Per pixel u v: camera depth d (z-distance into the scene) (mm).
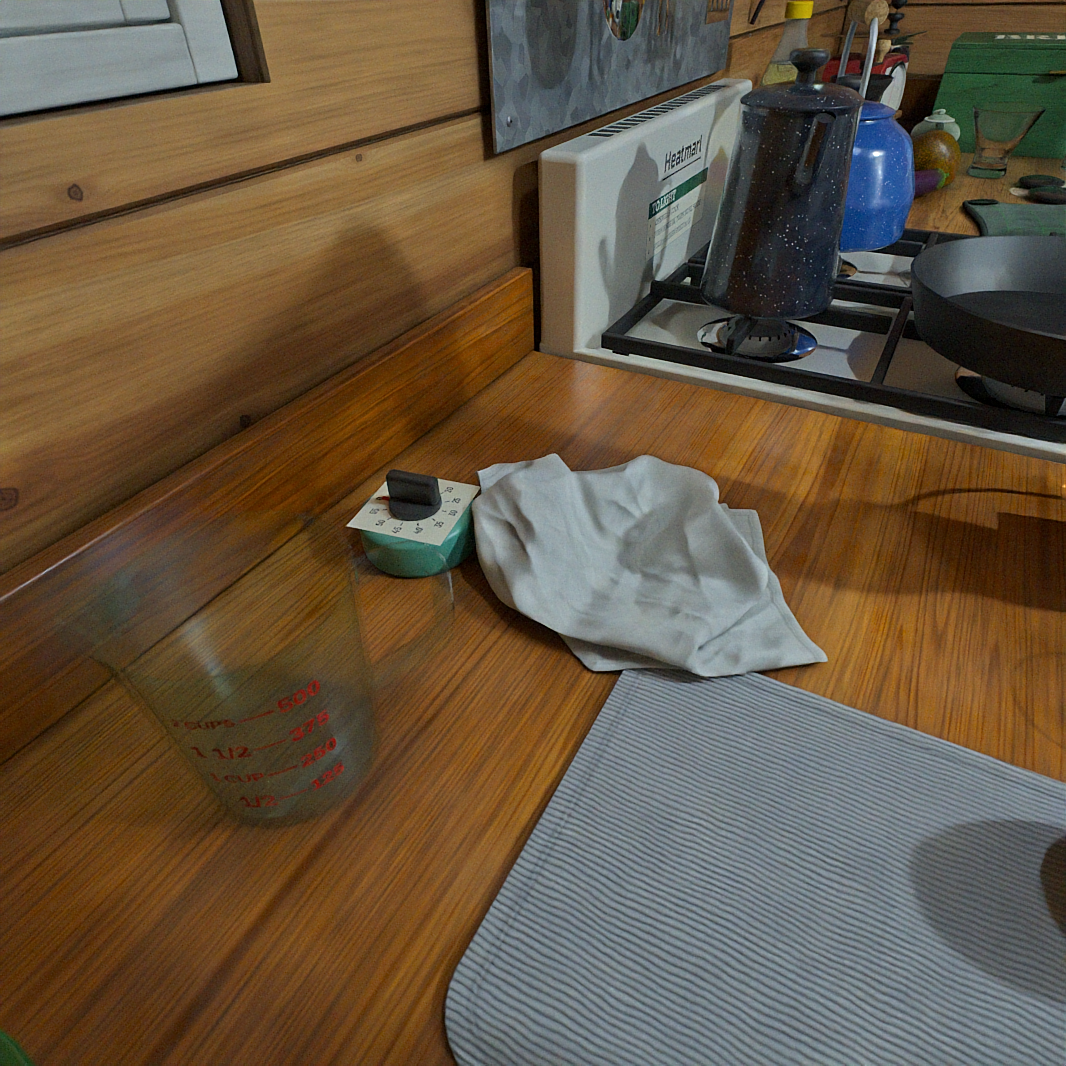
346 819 315
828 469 519
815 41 1395
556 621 389
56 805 324
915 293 587
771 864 289
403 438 548
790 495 495
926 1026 244
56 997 263
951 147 1073
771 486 504
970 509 477
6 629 323
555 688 369
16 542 336
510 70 541
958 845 293
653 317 768
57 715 358
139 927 281
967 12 1456
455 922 279
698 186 839
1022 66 1218
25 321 311
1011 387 602
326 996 260
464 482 519
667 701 355
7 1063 151
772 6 1095
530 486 424
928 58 1526
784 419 577
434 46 481
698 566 414
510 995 255
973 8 1448
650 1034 245
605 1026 247
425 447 559
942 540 453
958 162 1093
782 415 582
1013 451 537
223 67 375
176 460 400
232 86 373
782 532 463
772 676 371
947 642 386
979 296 662
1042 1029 243
